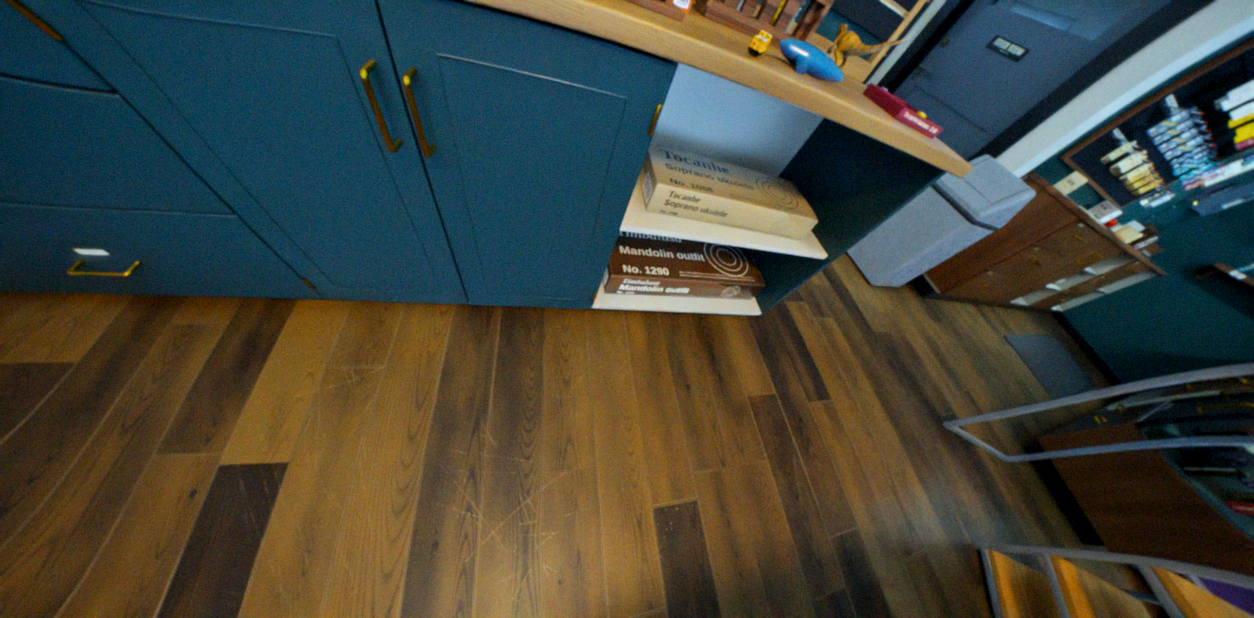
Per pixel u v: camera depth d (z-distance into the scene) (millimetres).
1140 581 1152
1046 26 1263
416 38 326
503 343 938
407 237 602
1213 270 1866
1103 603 740
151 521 497
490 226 608
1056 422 1680
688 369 1082
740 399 1075
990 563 935
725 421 1008
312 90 351
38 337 575
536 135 455
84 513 469
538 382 902
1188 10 888
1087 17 2446
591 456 829
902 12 689
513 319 994
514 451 782
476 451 756
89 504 477
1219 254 1896
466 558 634
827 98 437
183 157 382
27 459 479
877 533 932
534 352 951
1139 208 1803
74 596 418
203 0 253
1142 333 2240
